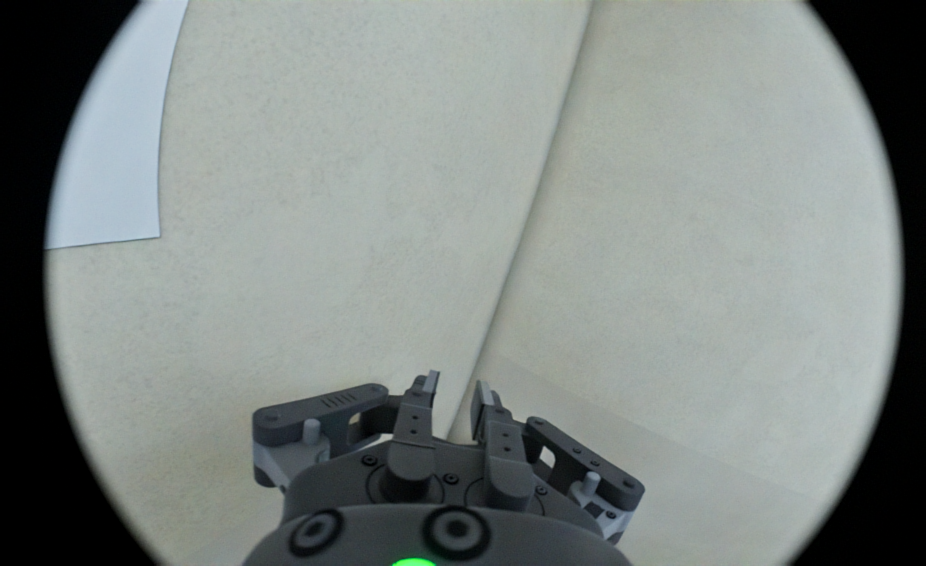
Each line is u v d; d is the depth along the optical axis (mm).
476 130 230
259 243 108
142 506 57
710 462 343
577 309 456
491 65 202
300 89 93
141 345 65
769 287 281
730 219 305
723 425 332
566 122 413
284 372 147
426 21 127
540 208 464
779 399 273
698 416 357
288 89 88
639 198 377
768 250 277
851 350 193
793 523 219
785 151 235
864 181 158
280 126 94
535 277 488
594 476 67
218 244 90
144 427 66
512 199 378
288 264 128
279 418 60
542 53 269
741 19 212
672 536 380
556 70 325
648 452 410
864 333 178
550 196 451
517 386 540
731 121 275
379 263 195
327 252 149
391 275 213
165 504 71
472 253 334
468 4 144
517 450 72
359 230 165
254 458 53
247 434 128
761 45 209
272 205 107
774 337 280
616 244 407
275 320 131
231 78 66
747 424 306
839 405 201
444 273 292
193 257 81
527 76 264
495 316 542
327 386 190
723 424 332
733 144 281
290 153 105
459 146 219
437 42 143
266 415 57
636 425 420
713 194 314
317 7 76
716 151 299
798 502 223
